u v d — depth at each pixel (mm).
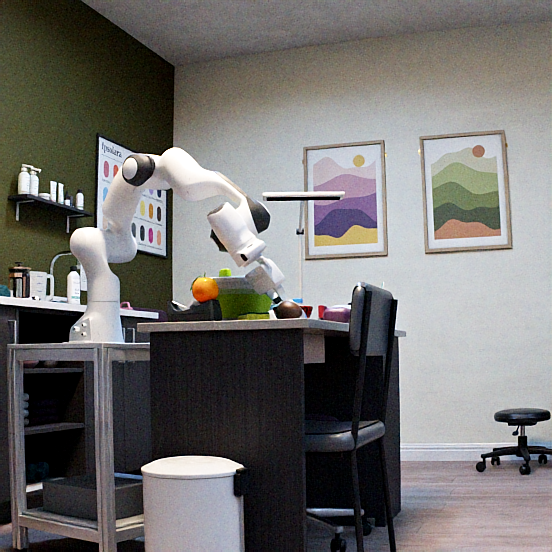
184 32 5051
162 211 5411
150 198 5253
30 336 3639
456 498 3515
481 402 4786
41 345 2483
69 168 4353
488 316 4817
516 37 4890
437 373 4889
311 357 2614
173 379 2180
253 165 5401
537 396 4678
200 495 1826
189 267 5491
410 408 4924
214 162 5497
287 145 5334
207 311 2238
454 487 3816
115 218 2600
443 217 4947
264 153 5383
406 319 4981
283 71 5390
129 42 5038
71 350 2409
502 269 4812
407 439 4913
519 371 4727
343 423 2391
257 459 2083
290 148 5325
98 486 2311
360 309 2110
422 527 2940
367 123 5167
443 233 4939
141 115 5177
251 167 5405
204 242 5470
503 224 4822
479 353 4816
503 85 4896
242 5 4664
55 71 4230
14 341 3006
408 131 5074
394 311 2456
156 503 1847
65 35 4324
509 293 4787
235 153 5452
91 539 2318
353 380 3069
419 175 5028
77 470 3500
